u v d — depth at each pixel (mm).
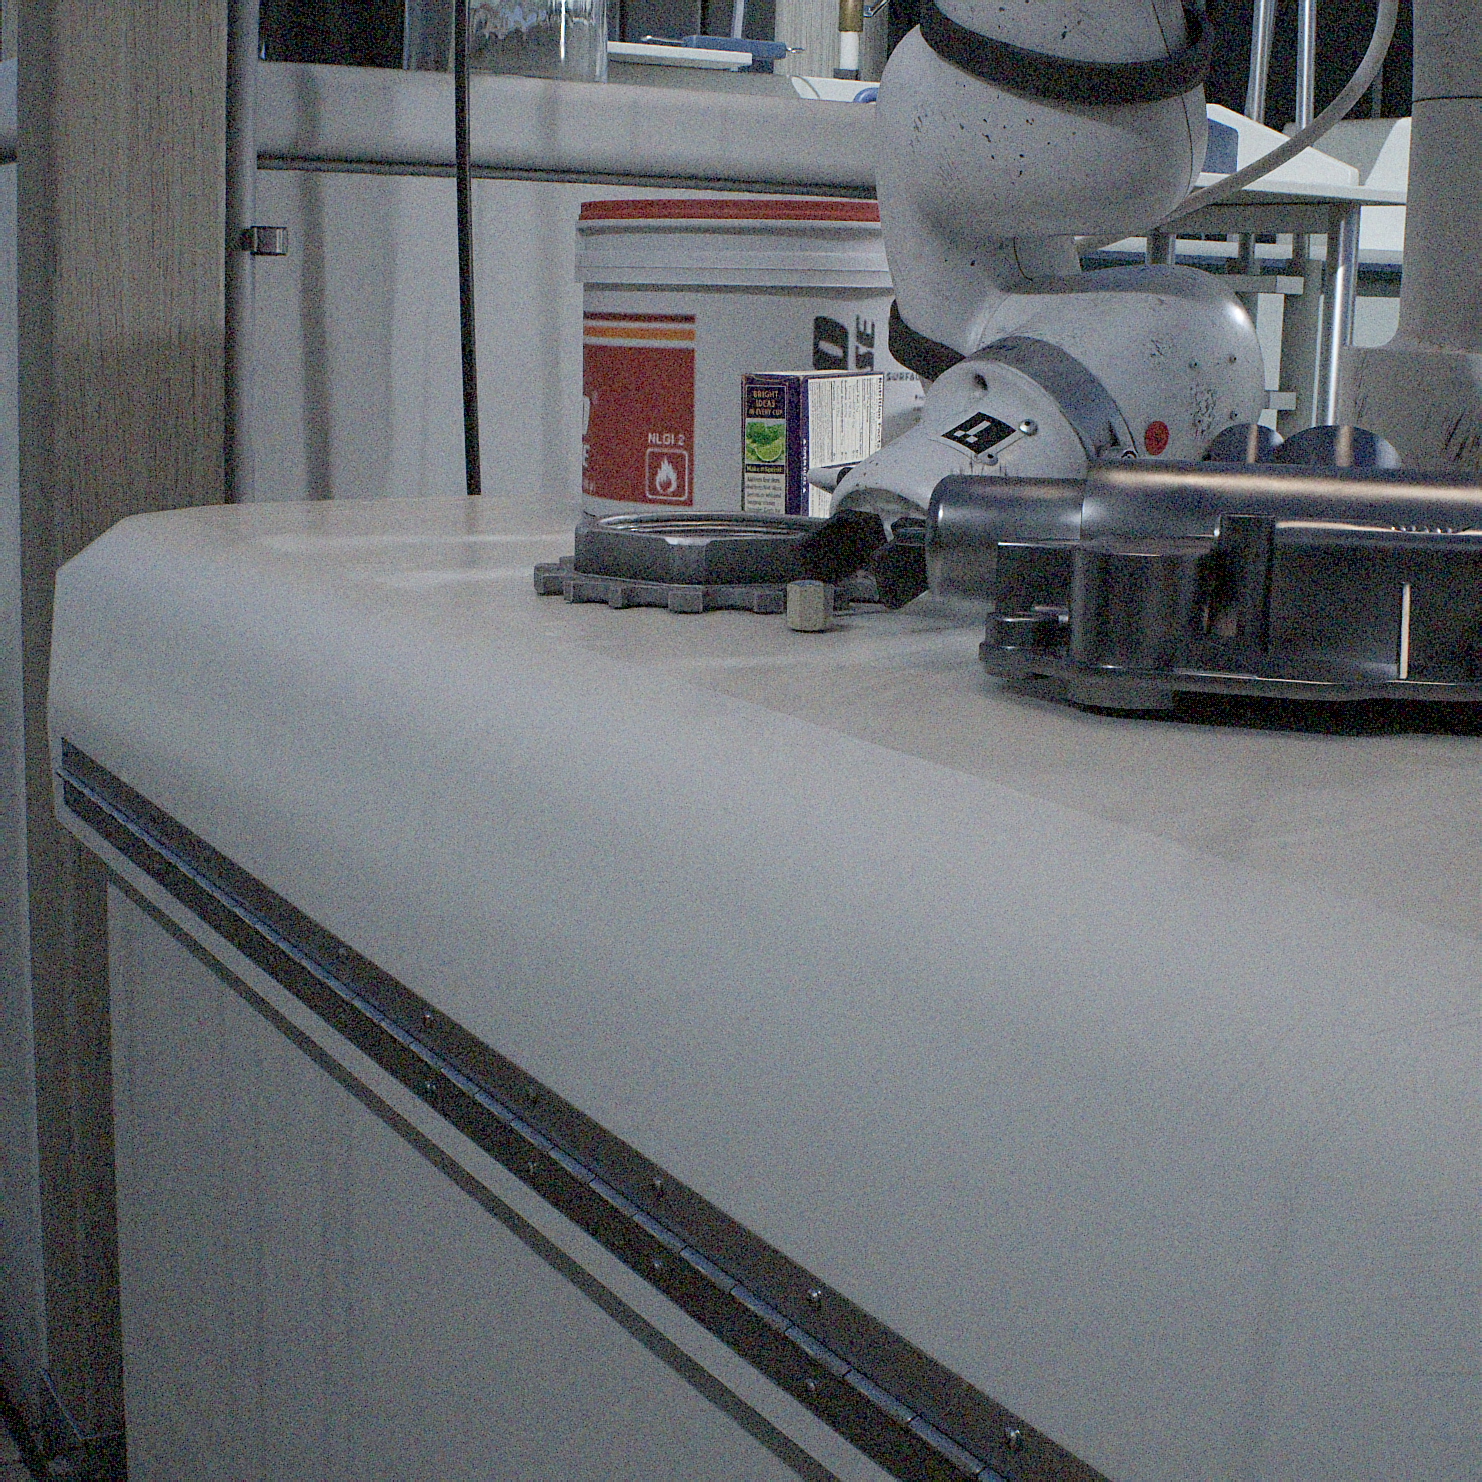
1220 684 604
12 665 1312
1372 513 660
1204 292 811
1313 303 3308
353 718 772
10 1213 1428
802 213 1028
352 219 1323
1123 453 775
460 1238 774
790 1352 535
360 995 769
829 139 1457
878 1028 502
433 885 713
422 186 1339
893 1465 499
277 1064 933
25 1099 1362
